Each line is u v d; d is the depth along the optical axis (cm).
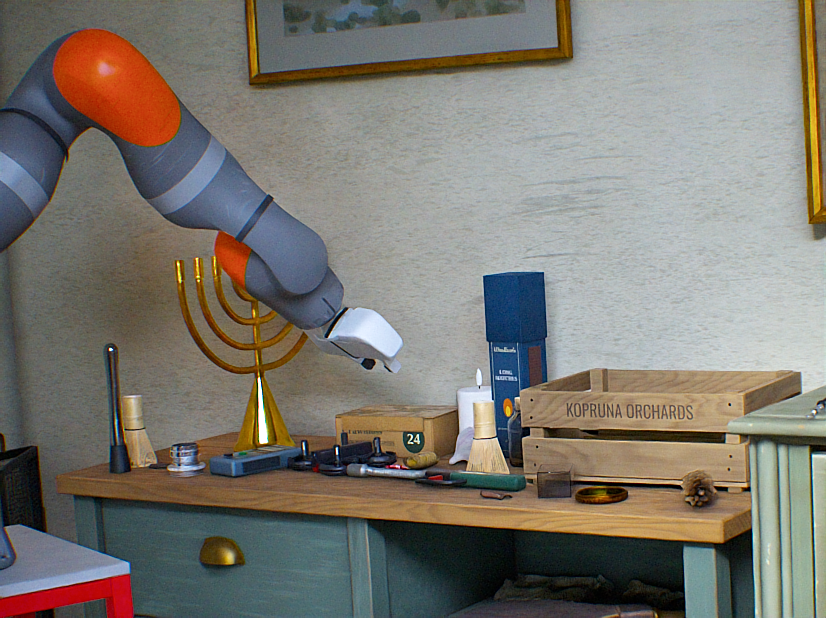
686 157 271.2
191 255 323.0
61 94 249.1
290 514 263.6
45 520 344.5
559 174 282.7
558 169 282.6
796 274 264.7
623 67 274.6
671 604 271.2
